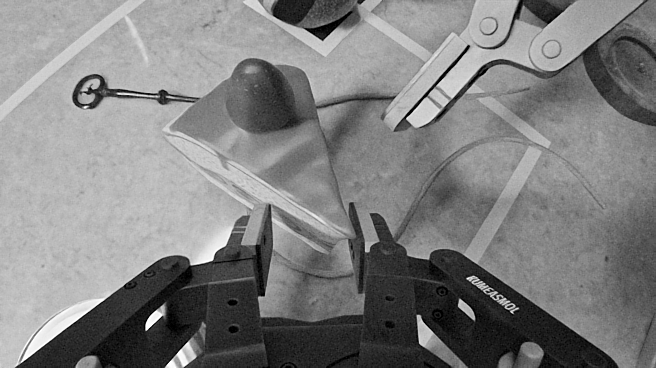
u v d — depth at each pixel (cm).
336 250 24.3
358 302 23.4
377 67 29.3
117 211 23.3
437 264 10.5
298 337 7.9
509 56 10.2
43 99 25.0
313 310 22.9
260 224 13.1
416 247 25.0
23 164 23.3
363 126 27.4
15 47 26.0
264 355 6.4
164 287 9.4
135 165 24.4
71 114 24.9
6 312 20.3
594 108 31.2
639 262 26.9
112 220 23.0
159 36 27.8
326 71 28.5
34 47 26.2
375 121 27.7
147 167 24.4
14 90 24.9
